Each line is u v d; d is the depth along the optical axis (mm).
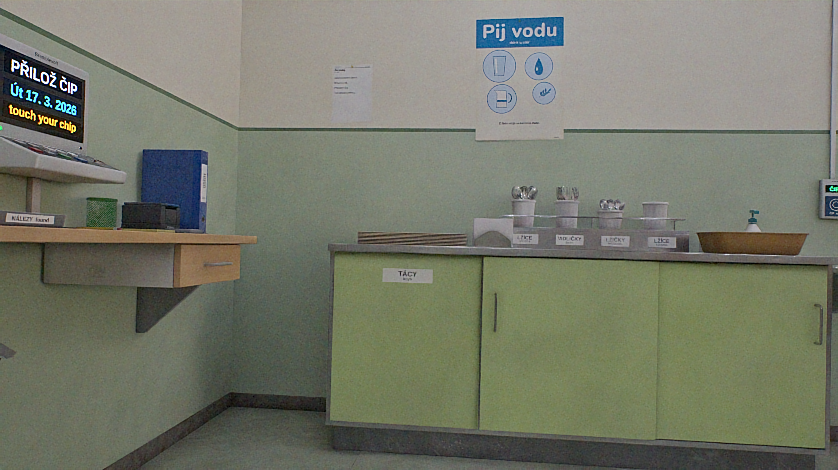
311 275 2811
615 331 2124
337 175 2806
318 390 2798
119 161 1911
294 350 2814
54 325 1631
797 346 2075
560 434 2140
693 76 2638
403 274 2228
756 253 2141
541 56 2711
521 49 2722
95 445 1824
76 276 1559
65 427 1686
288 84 2840
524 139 2712
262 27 2859
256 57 2859
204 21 2481
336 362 2250
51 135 1516
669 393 2118
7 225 1029
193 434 2419
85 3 1727
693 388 2110
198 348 2500
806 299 2074
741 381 2093
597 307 2132
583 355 2134
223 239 1769
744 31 2618
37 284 1563
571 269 2144
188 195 1984
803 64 2589
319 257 2809
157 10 2115
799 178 2583
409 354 2221
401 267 2230
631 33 2670
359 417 2237
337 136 2809
